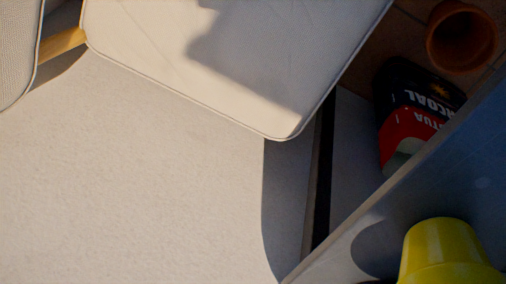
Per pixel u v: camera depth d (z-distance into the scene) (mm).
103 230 518
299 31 549
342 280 451
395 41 1002
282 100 621
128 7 579
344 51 556
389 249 405
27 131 567
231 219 622
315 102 617
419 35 981
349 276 444
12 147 538
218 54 596
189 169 655
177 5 563
